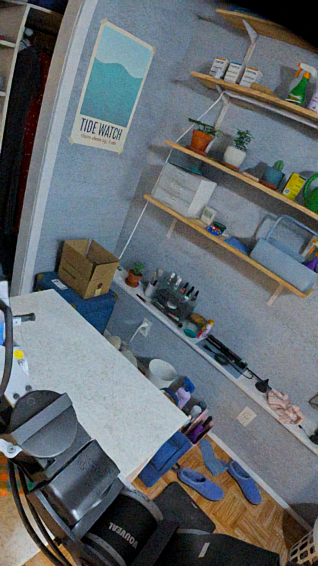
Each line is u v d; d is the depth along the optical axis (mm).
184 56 1490
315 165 1246
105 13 1084
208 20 1329
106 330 2251
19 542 435
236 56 1315
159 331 1908
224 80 1221
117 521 279
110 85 1352
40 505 269
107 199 1852
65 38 1102
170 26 1306
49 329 834
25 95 1365
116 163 1711
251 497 1521
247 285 1620
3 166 1626
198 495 1485
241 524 1424
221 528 1380
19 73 1356
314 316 1421
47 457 264
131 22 1181
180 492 1443
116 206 1946
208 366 1724
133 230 1873
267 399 1538
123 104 1472
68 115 1326
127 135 1627
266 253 1331
